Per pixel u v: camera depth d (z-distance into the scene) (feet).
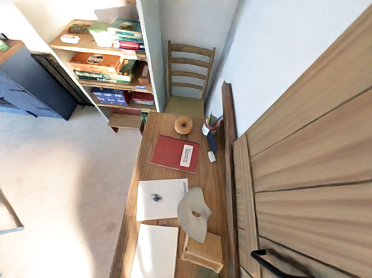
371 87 0.454
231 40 2.633
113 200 4.101
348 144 0.505
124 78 3.016
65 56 2.659
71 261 3.306
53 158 4.429
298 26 0.928
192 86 4.165
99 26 2.203
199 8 2.549
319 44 0.756
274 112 0.998
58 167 4.320
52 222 3.628
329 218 0.539
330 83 0.597
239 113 1.905
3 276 2.991
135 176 1.772
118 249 1.397
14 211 3.614
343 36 0.551
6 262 3.112
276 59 1.162
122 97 3.649
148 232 1.496
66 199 3.937
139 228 1.512
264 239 0.929
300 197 0.694
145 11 1.896
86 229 3.668
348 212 0.477
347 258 0.458
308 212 0.637
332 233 0.519
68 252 3.380
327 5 0.717
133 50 2.423
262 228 0.968
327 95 0.607
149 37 2.244
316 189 0.613
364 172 0.446
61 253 3.350
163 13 2.665
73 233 3.583
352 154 0.488
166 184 1.772
